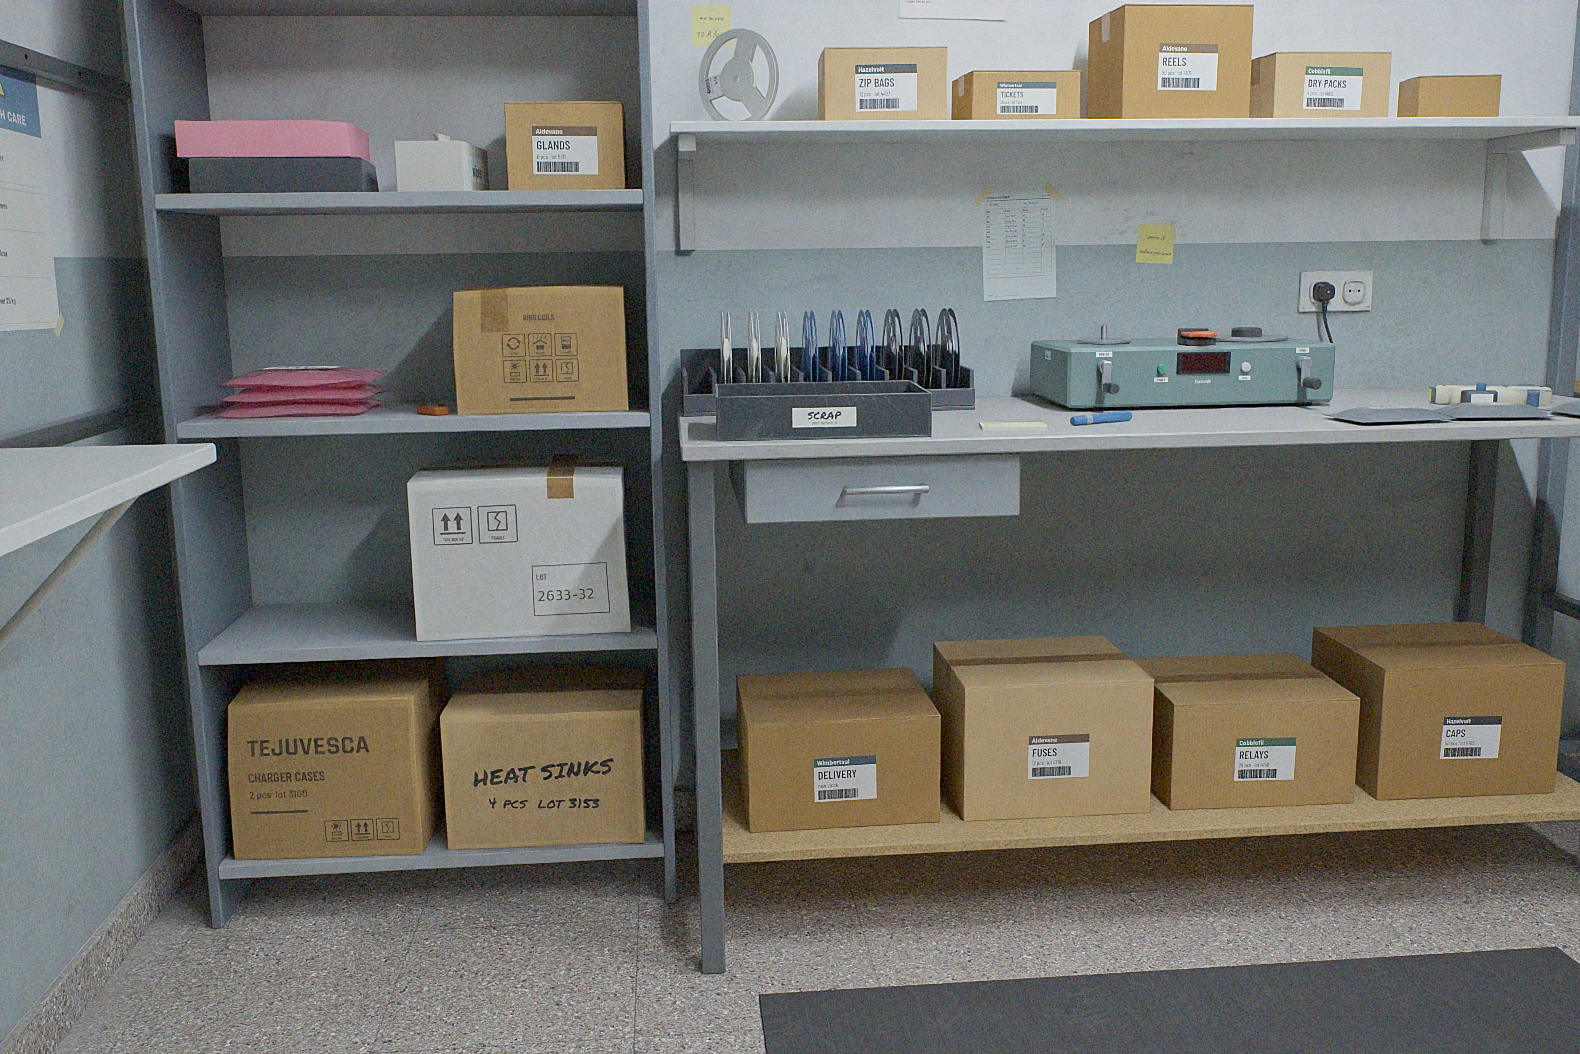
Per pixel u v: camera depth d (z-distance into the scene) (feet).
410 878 9.017
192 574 8.016
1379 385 9.600
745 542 9.397
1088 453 9.500
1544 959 7.746
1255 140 9.219
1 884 6.669
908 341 9.251
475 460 8.884
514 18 8.667
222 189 7.713
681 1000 7.481
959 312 9.247
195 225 8.252
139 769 8.426
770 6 8.791
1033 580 9.628
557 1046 7.059
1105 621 9.730
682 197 8.858
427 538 8.106
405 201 7.706
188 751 9.281
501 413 8.072
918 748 8.110
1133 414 8.194
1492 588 9.948
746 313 9.122
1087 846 9.357
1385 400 8.765
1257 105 8.644
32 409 7.149
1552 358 9.549
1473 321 9.578
